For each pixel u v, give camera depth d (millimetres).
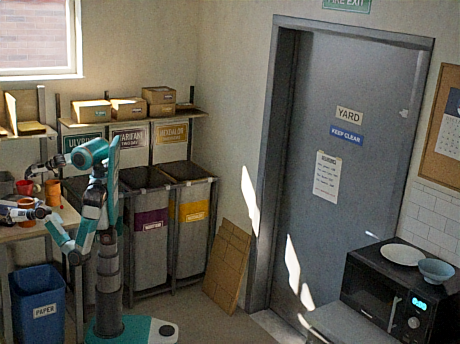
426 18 2394
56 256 3895
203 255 4152
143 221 3720
